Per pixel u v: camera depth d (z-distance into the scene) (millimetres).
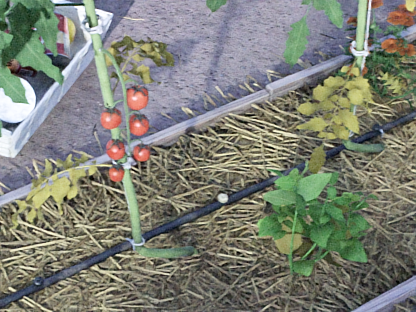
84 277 1511
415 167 1729
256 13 2144
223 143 1772
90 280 1507
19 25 936
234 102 1827
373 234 1605
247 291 1506
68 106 1886
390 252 1589
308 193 1374
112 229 1577
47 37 932
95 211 1605
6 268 1514
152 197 1635
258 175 1704
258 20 2126
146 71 1200
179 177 1685
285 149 1751
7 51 1010
